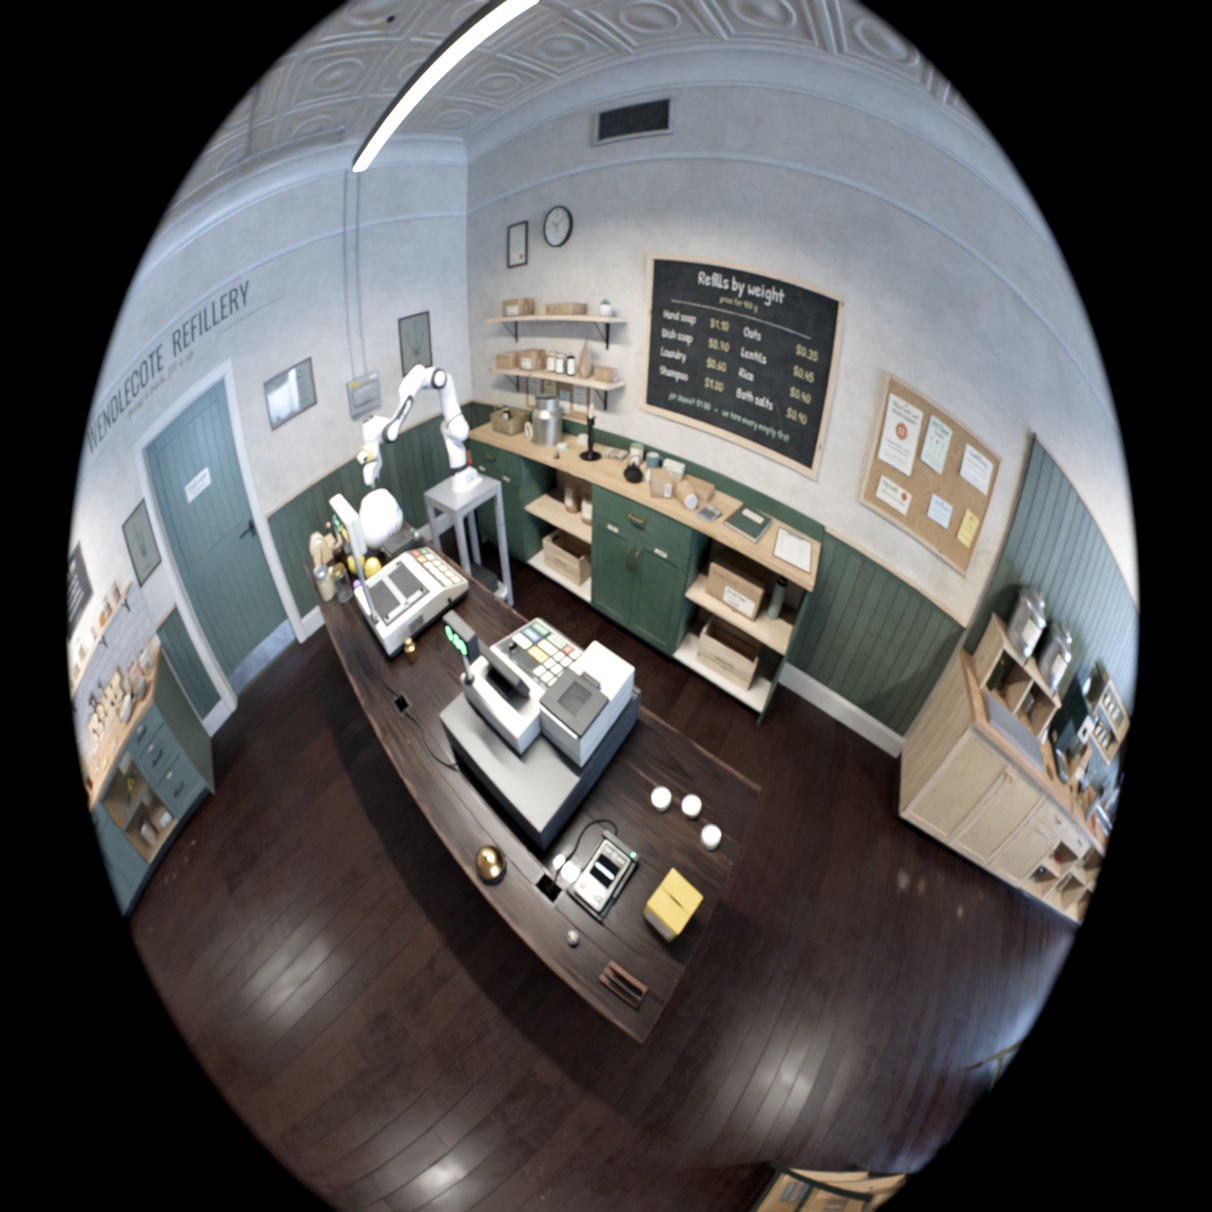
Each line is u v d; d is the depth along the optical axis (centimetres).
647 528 208.6
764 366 162.0
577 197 171.5
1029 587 81.9
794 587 203.2
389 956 112.4
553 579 298.3
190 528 118.6
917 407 112.4
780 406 166.2
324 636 245.9
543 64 88.9
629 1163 59.3
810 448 164.7
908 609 154.5
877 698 187.5
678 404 205.4
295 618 227.4
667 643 236.1
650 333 194.3
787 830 166.9
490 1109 73.6
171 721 90.9
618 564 236.2
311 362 172.6
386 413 252.8
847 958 111.3
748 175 111.7
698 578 223.3
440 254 226.1
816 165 85.9
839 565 178.8
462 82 88.3
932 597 139.2
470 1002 107.9
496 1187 43.2
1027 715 89.0
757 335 156.3
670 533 199.8
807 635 210.6
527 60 82.5
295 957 89.9
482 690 88.0
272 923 95.1
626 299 193.1
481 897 143.0
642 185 146.8
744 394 176.7
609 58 86.1
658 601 227.3
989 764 95.4
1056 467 46.9
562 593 293.5
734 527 181.3
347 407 218.0
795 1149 46.6
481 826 81.6
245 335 111.9
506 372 253.9
